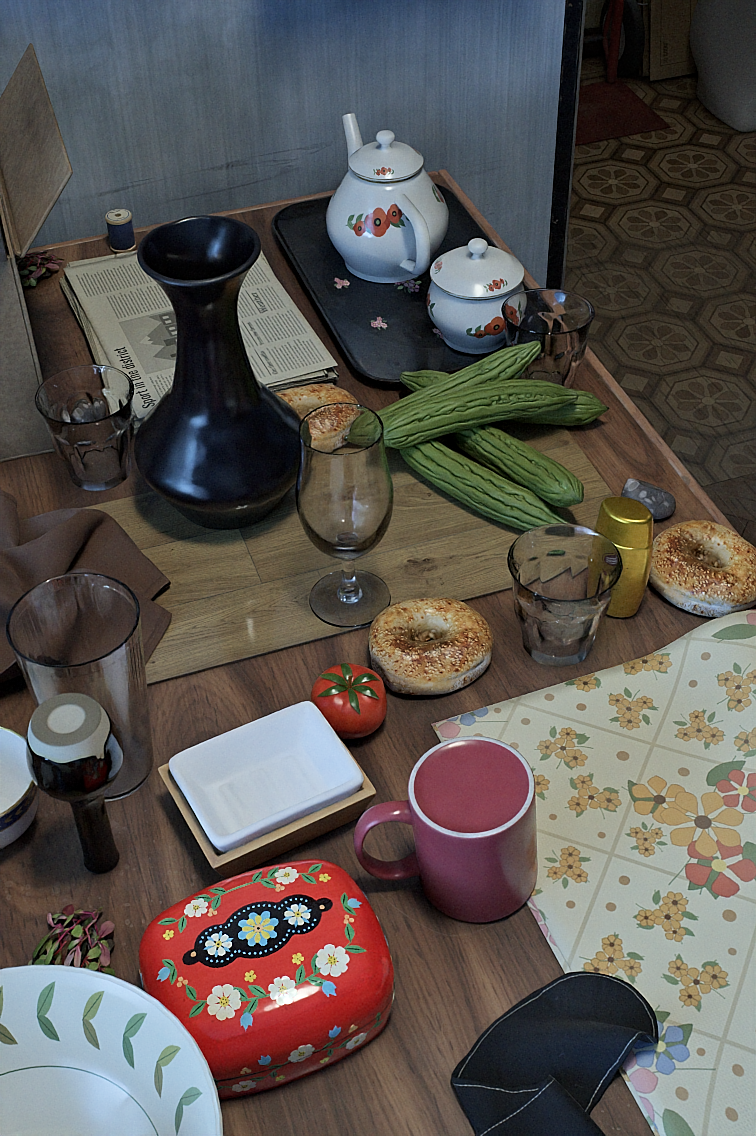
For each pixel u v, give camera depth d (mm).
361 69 1602
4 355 1225
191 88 1549
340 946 850
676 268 2907
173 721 1068
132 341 1399
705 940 919
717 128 3350
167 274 1100
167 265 1102
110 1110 826
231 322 1109
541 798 1004
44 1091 835
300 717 1013
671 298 2826
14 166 1249
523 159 1752
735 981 897
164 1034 803
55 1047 836
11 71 1472
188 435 1150
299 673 1101
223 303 1085
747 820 986
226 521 1194
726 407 2563
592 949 916
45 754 864
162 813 1006
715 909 935
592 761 1027
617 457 1285
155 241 1095
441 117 1676
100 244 1576
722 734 1037
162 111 1556
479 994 898
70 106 1517
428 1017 887
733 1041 867
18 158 1246
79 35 1471
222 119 1585
